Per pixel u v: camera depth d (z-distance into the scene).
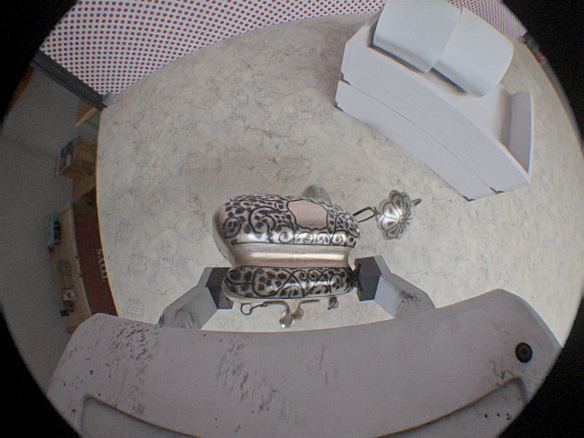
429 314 0.062
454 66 0.209
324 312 0.347
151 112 0.413
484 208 0.340
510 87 0.357
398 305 0.087
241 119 0.391
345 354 0.055
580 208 0.294
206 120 0.397
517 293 0.310
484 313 0.054
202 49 0.423
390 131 0.342
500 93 0.259
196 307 0.092
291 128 0.382
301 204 0.106
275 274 0.090
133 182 0.398
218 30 0.389
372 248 0.352
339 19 0.407
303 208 0.104
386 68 0.222
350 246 0.106
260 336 0.064
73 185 1.212
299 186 0.370
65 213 0.891
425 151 0.323
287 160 0.376
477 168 0.256
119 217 0.393
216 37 0.409
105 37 0.255
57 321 0.796
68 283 0.847
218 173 0.383
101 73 0.340
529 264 0.313
